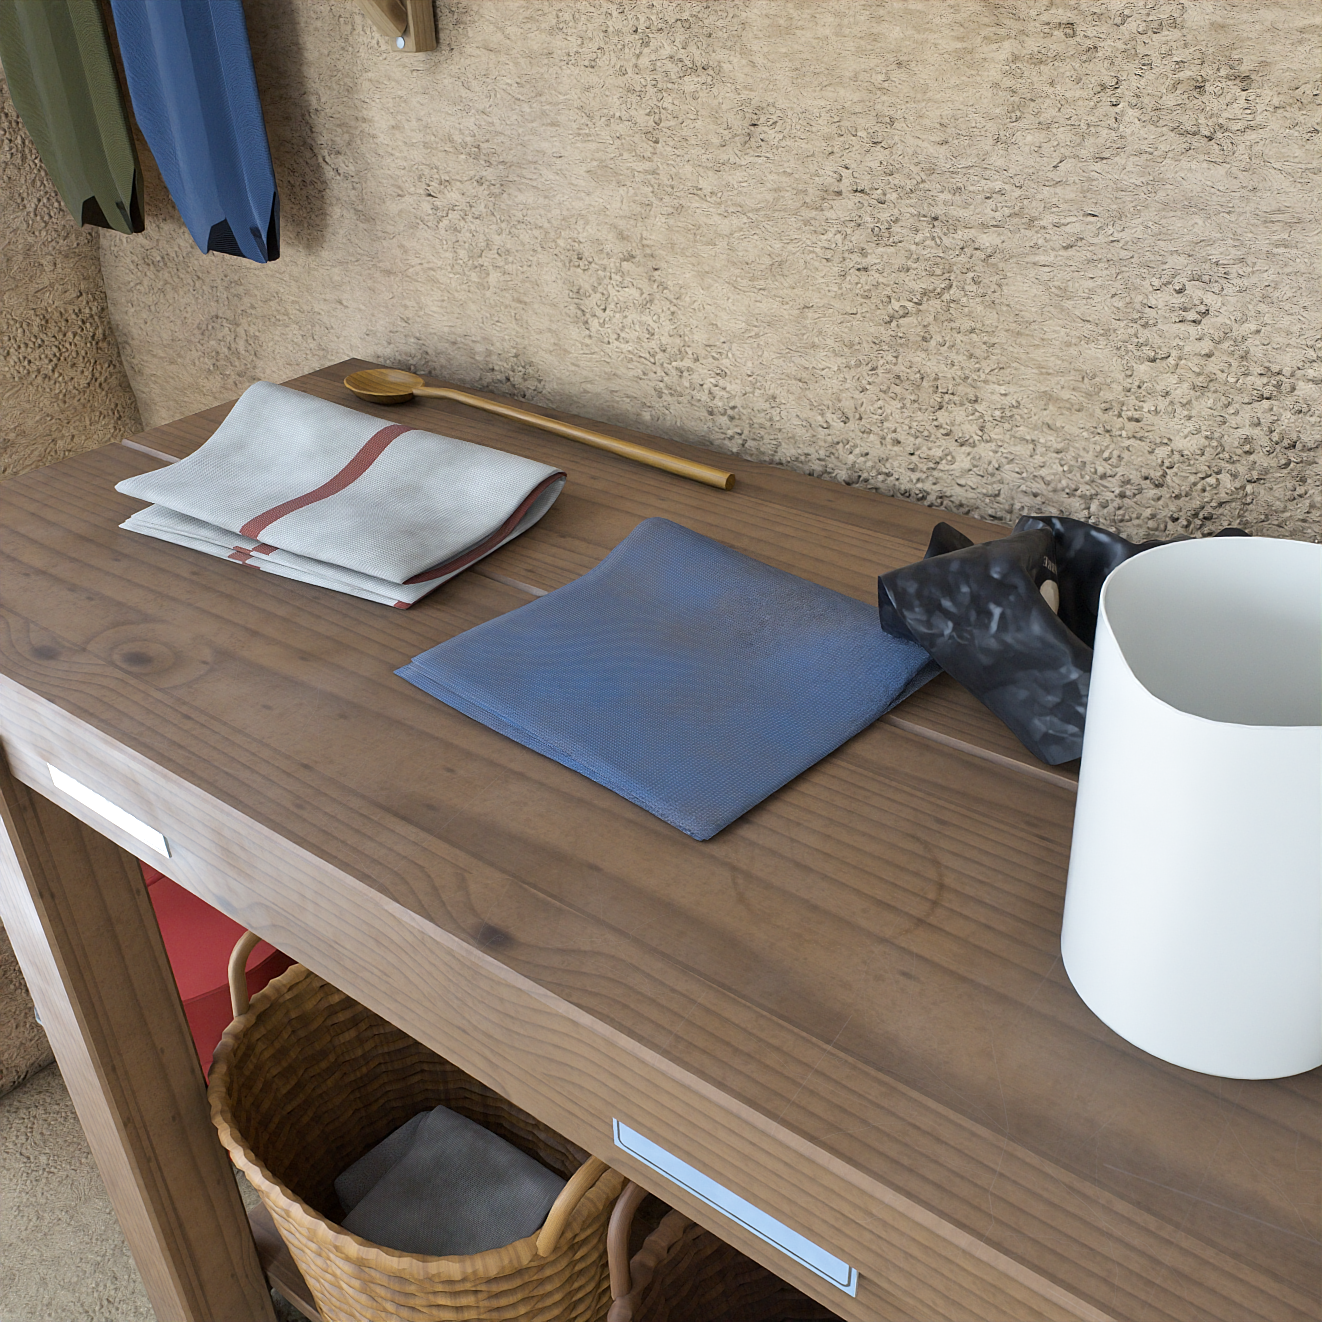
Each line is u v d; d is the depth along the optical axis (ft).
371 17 2.759
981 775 1.801
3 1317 4.017
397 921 1.608
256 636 2.190
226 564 2.426
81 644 2.183
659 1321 2.953
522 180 2.971
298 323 3.713
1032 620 1.758
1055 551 1.954
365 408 3.126
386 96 3.039
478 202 3.084
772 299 2.661
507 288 3.137
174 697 2.032
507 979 1.504
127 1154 3.200
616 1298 2.795
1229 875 1.187
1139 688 1.142
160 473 2.577
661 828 1.720
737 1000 1.455
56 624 2.246
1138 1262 1.170
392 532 2.346
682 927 1.558
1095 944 1.367
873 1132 1.298
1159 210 2.117
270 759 1.881
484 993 1.550
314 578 2.340
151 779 1.891
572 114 2.734
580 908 1.591
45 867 2.753
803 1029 1.416
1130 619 1.391
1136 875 1.248
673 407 2.958
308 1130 3.781
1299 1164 1.253
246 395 2.734
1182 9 1.956
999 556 1.813
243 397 2.732
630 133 2.667
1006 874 1.623
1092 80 2.077
